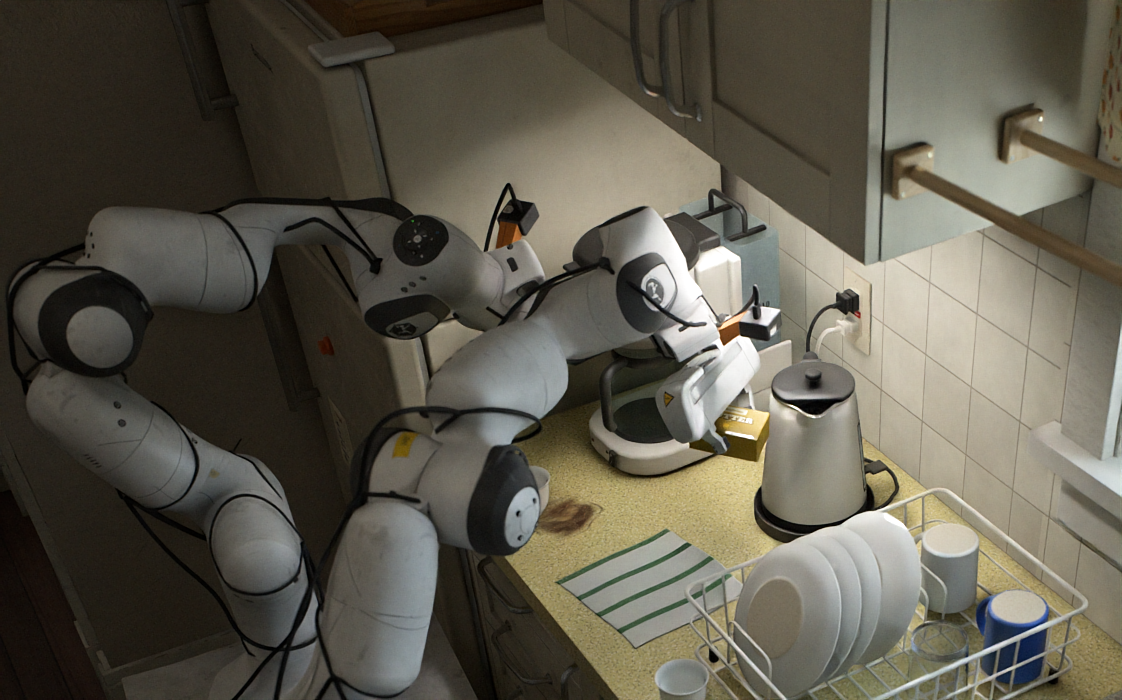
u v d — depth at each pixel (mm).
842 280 2331
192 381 2899
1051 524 2081
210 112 2567
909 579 1915
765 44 1699
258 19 2269
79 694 3461
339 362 2675
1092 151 1738
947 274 2087
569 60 2259
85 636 3169
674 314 1982
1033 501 2098
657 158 2416
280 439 3050
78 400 1846
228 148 2708
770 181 1776
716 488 2360
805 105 1670
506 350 1697
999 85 1621
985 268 2008
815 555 1907
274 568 1974
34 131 2556
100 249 1819
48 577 3786
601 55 2051
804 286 2439
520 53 2217
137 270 1827
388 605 1614
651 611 2139
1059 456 1940
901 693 1992
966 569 2031
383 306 2014
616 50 2007
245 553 1958
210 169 2712
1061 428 1966
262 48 2308
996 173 1683
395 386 2405
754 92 1754
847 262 2300
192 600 3154
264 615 2087
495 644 2500
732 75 1784
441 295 2018
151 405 1923
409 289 1999
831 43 1573
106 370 1797
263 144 2542
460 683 2323
